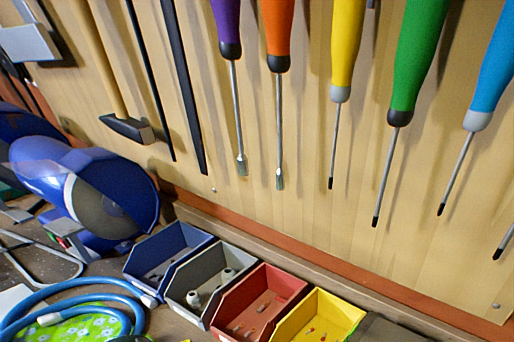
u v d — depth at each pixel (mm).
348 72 337
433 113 349
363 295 584
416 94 316
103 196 656
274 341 567
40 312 646
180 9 452
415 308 562
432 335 548
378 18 332
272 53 363
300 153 469
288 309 606
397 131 342
